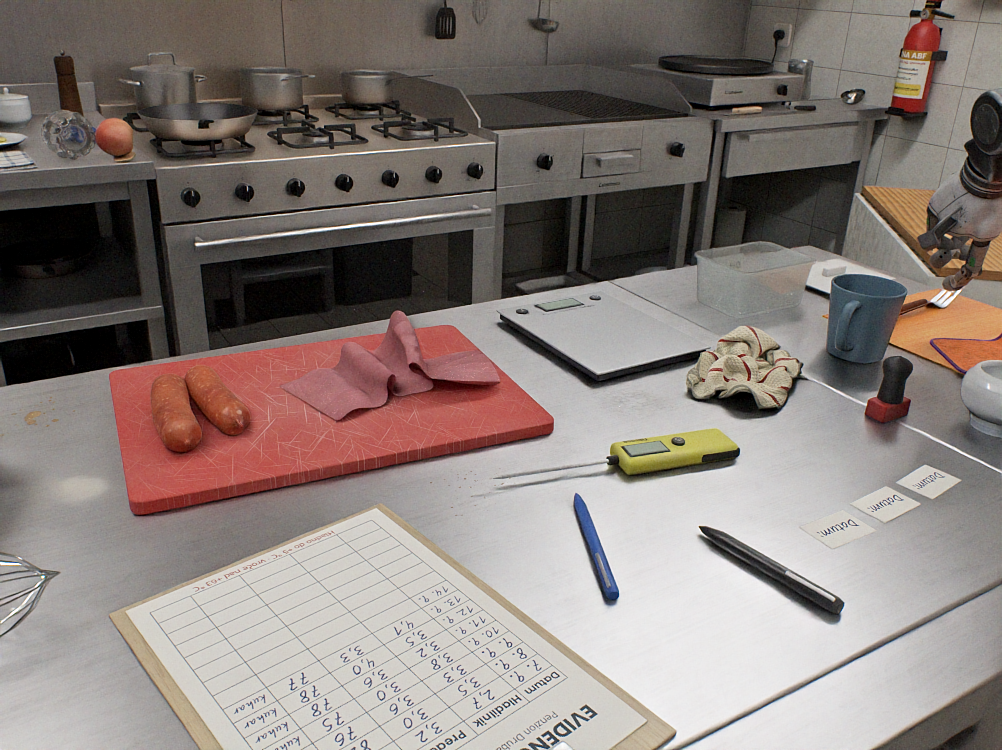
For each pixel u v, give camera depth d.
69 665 0.581
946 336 1.158
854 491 0.808
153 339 2.161
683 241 3.000
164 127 2.070
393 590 0.652
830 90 3.394
